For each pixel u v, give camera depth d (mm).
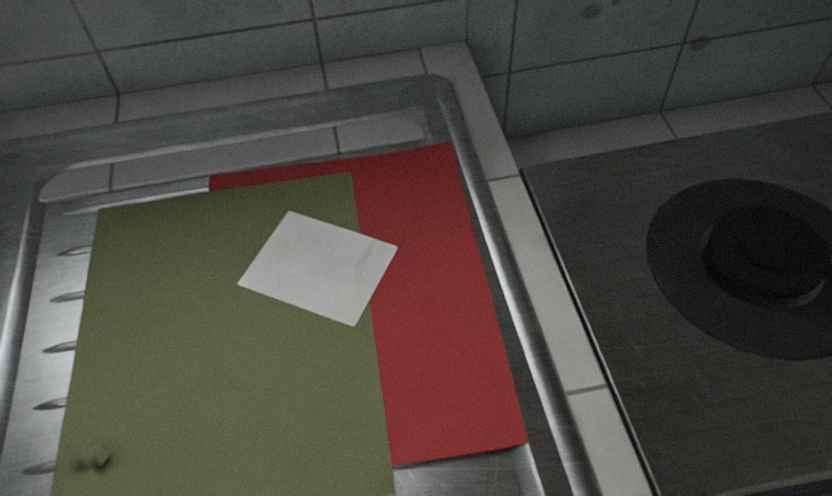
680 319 553
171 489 424
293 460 430
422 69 659
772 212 590
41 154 606
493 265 511
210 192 573
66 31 594
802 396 509
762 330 541
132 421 451
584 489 407
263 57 653
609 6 685
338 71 663
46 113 643
